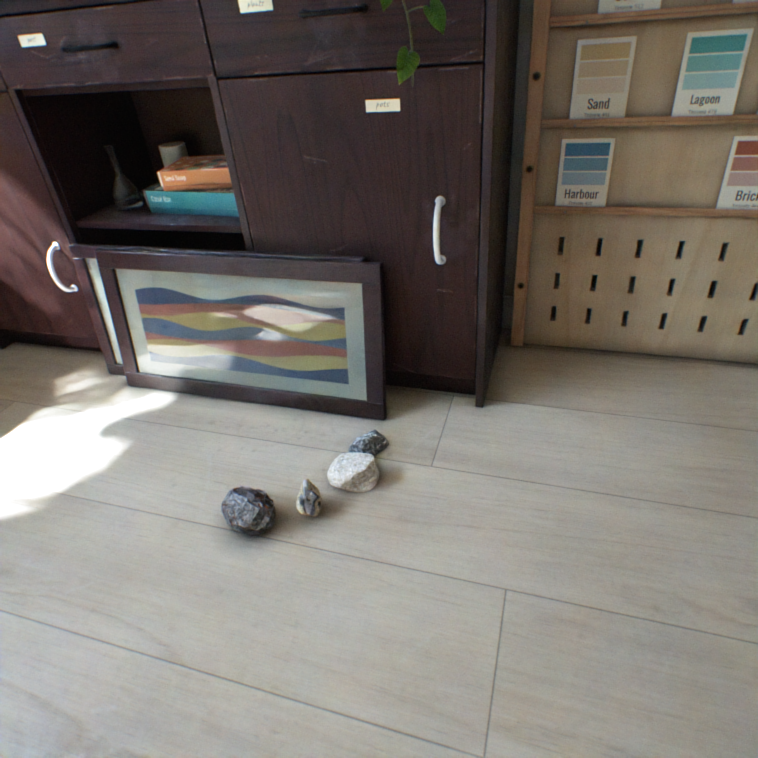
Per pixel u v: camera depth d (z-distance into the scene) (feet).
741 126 3.466
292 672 2.618
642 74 3.469
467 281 3.603
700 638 2.590
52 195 4.243
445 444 3.839
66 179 4.293
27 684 2.678
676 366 4.366
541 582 2.899
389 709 2.447
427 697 2.475
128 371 4.693
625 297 4.304
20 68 3.709
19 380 5.017
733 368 4.284
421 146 3.208
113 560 3.251
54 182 4.195
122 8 3.279
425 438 3.908
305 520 3.380
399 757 2.290
